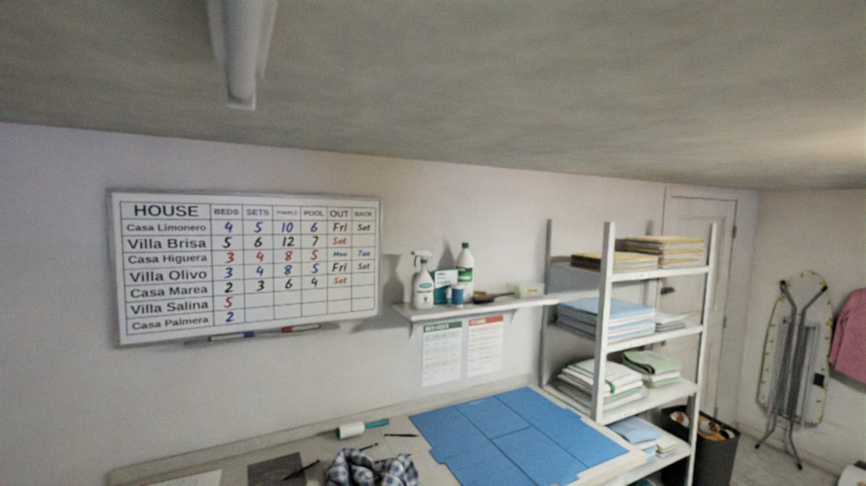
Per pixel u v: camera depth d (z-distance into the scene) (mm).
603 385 1774
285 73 602
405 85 645
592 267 1836
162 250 1245
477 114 829
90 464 1223
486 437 1561
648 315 1919
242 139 1238
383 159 1578
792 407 2828
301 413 1523
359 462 1298
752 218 3053
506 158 1524
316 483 1237
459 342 1842
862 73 538
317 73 598
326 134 1111
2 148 1062
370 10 401
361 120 917
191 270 1288
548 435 1578
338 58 535
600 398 1773
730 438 2284
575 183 2103
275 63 560
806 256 2835
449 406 1788
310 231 1456
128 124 1042
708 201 2734
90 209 1162
